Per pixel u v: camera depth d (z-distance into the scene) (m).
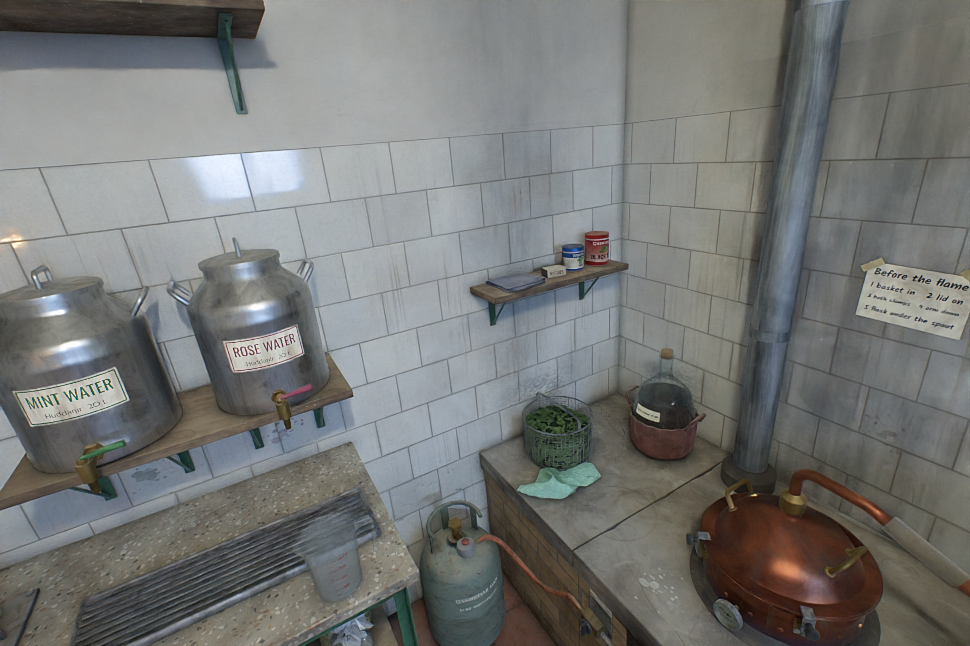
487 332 1.732
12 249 1.028
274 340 1.074
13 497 0.907
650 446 1.707
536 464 1.763
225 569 1.088
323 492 1.339
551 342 1.909
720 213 1.530
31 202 1.021
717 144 1.480
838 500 1.429
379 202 1.397
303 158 1.261
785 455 1.544
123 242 1.119
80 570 1.150
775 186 1.232
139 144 1.083
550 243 1.763
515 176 1.606
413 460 1.726
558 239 1.778
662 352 1.655
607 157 1.786
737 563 1.131
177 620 0.994
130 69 1.040
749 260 1.483
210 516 1.287
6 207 1.004
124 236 1.117
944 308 1.097
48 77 0.981
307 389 1.060
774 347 1.360
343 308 1.432
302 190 1.282
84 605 1.031
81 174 1.048
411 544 1.837
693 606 1.197
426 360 1.633
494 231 1.625
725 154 1.465
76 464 0.886
